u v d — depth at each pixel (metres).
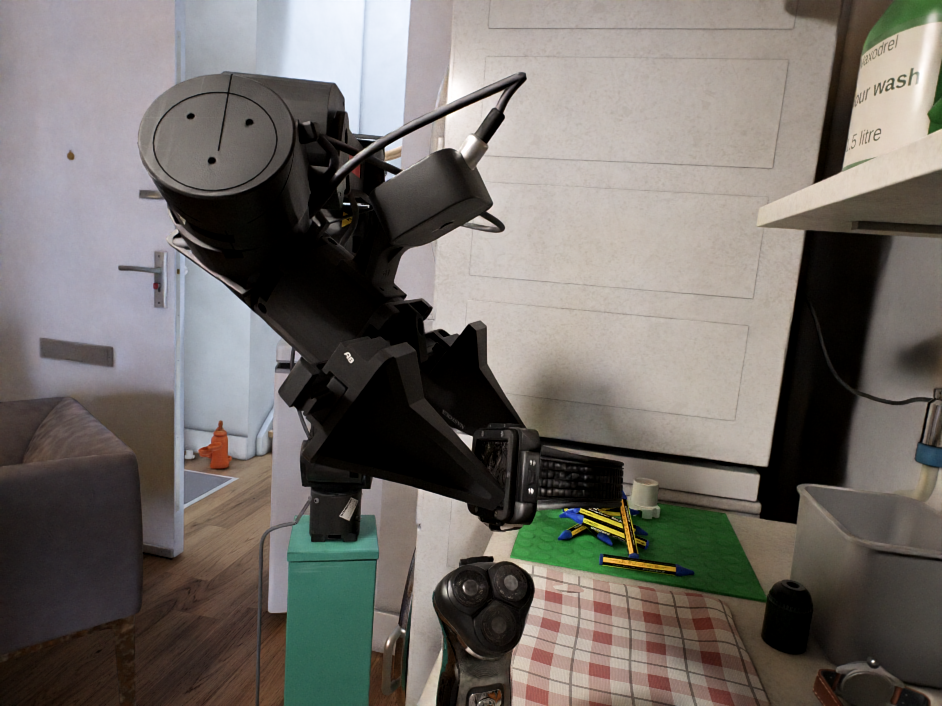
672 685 0.515
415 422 0.258
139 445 2.382
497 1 0.943
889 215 0.516
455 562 1.088
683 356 0.957
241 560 2.464
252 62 3.271
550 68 0.940
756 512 0.967
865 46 0.619
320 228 0.315
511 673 0.386
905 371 1.006
